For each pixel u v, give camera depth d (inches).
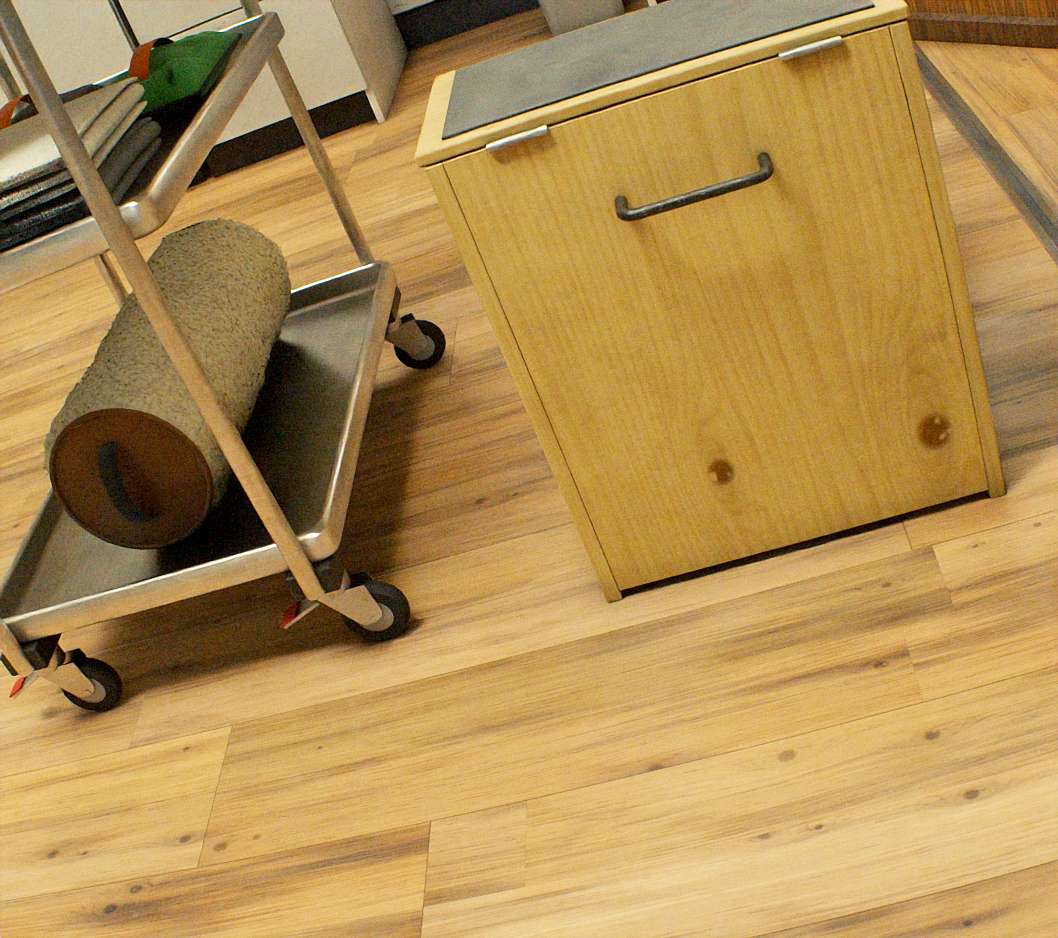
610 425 47.42
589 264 43.88
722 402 46.82
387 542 60.84
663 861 40.93
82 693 56.79
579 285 44.32
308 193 105.52
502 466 62.68
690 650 48.32
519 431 64.69
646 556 50.71
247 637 58.54
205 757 52.72
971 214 66.87
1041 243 62.31
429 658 53.08
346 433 56.55
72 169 41.55
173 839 49.31
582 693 48.45
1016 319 57.92
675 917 39.02
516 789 45.66
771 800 41.41
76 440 52.88
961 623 44.58
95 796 52.98
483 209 42.81
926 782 39.75
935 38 87.70
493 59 47.41
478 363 71.78
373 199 98.83
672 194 42.43
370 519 62.91
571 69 43.28
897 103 40.47
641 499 49.22
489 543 58.04
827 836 39.48
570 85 41.91
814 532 50.00
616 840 42.29
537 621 52.66
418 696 51.42
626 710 46.97
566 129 41.23
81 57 109.60
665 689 47.15
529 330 45.30
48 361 96.10
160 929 45.58
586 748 46.13
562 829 43.46
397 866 44.53
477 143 41.52
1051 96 75.19
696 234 43.21
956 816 38.30
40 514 60.78
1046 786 37.89
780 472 48.47
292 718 52.91
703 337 45.37
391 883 43.98
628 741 45.71
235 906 45.39
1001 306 59.16
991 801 38.24
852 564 48.97
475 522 59.71
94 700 57.23
